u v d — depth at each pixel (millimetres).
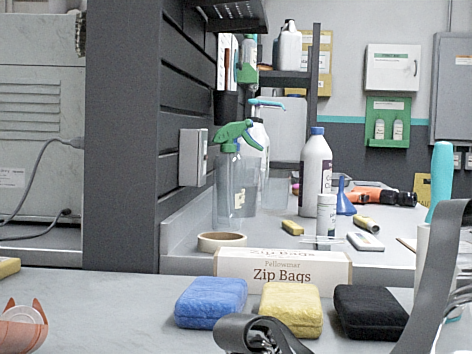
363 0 3810
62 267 980
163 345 617
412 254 1039
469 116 3695
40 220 1176
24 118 1163
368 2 3808
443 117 3708
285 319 645
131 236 928
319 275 813
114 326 670
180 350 605
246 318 323
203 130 1103
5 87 1163
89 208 931
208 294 692
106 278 878
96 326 668
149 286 843
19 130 1167
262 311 651
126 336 640
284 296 694
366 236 1137
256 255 828
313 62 2605
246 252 846
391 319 645
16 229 1147
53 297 774
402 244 1127
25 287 816
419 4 3784
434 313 459
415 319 465
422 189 3798
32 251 978
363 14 3816
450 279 467
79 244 1025
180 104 1105
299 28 3854
